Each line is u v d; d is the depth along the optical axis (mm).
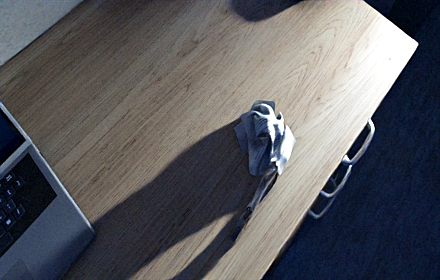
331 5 829
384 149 1502
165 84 731
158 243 592
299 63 756
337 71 747
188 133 682
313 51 770
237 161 657
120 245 591
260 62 757
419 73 1676
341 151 667
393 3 1672
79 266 575
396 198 1410
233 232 577
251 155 639
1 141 608
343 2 834
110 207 618
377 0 1335
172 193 630
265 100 675
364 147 792
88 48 770
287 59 761
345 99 717
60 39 781
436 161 1480
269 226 605
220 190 633
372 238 1342
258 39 784
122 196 627
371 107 710
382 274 1285
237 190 633
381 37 788
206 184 637
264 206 620
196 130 685
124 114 699
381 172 1457
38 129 684
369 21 809
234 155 662
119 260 580
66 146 668
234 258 582
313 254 1315
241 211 616
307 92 724
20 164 634
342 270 1292
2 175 625
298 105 711
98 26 797
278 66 753
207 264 578
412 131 1541
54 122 691
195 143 673
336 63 756
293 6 827
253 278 569
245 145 670
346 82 735
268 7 825
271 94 722
